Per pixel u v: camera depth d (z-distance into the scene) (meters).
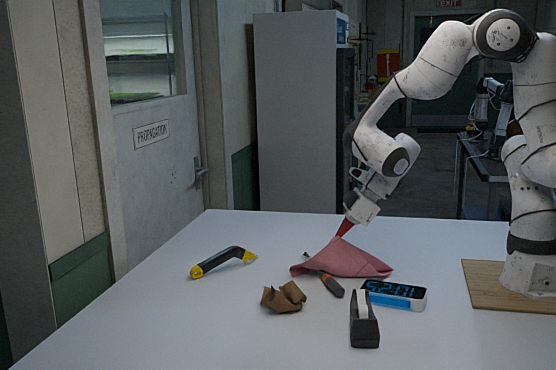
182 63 2.326
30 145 1.231
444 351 1.111
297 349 1.133
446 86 1.277
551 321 1.219
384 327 1.213
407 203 5.366
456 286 1.410
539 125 1.225
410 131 9.987
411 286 1.345
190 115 2.405
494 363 1.064
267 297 1.303
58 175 1.335
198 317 1.283
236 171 2.734
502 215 3.977
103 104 1.494
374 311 1.288
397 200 5.481
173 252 1.709
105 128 1.509
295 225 1.940
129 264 1.918
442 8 9.749
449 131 9.829
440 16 9.893
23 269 1.324
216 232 1.888
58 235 1.343
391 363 1.074
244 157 2.860
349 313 1.282
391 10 9.962
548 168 1.199
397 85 1.323
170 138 2.211
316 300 1.353
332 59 2.700
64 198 1.362
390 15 9.989
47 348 1.165
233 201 2.704
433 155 7.711
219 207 2.594
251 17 2.891
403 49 10.095
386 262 1.581
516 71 1.236
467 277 1.442
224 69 2.459
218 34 2.375
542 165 1.215
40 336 1.369
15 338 1.391
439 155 7.699
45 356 1.134
